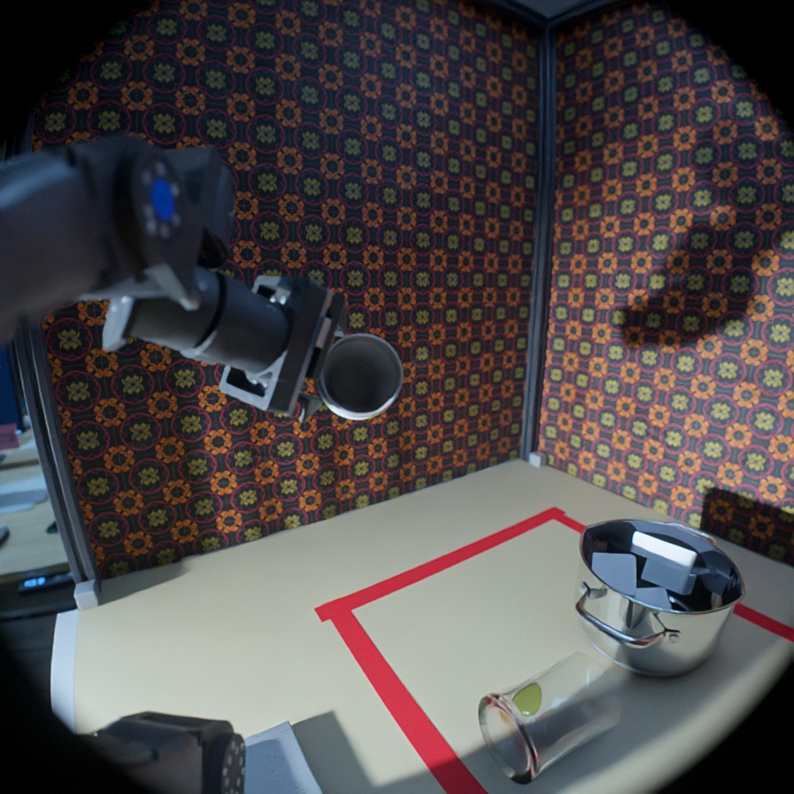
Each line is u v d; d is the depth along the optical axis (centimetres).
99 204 14.5
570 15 69.7
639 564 55.4
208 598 54.3
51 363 48.2
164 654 44.4
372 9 59.5
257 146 56.1
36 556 80.4
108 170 14.8
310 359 31.2
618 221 74.6
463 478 91.1
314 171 61.3
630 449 79.4
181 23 46.5
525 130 81.3
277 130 56.8
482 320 85.8
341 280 67.4
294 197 60.3
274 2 51.7
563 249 86.4
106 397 52.7
